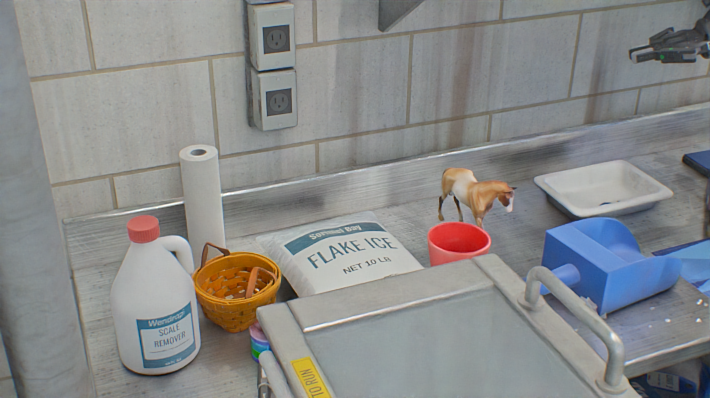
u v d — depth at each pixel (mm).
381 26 1538
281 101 1479
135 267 1151
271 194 1540
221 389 1190
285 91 1473
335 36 1529
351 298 764
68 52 1353
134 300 1152
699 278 1448
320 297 765
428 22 1593
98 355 1253
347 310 748
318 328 728
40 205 210
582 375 676
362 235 1396
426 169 1656
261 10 1388
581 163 1819
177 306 1172
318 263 1327
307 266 1330
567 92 1814
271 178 1619
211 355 1256
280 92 1470
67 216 1488
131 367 1212
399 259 1340
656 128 1860
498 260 823
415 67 1629
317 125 1604
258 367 1215
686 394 2110
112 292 1180
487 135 1783
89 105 1408
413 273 801
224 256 1366
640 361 1259
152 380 1205
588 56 1790
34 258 215
